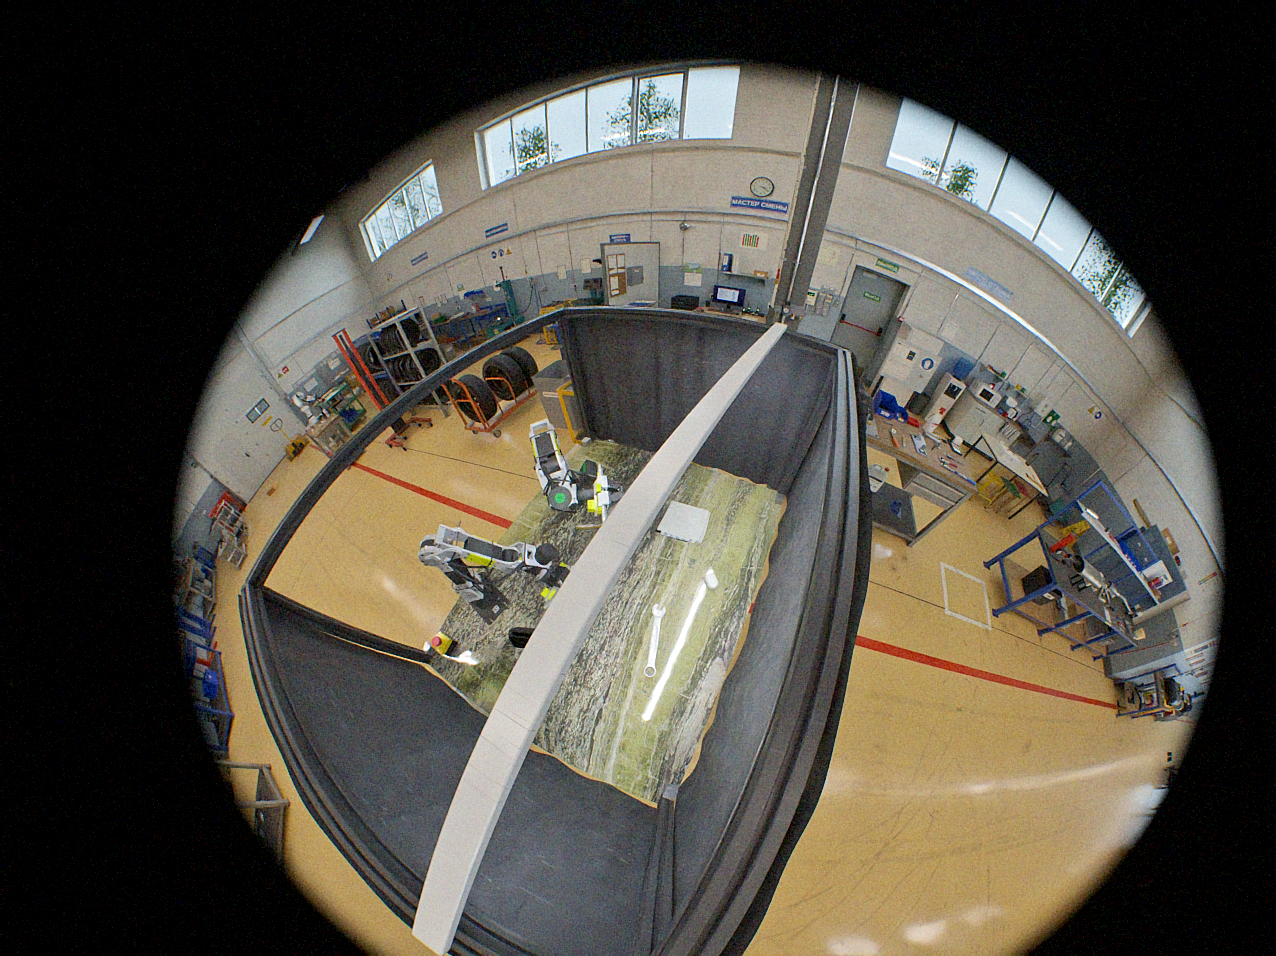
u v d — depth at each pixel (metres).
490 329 3.821
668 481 0.276
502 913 0.118
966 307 2.082
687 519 1.151
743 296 3.273
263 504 2.002
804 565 0.533
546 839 0.310
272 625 0.202
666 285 3.490
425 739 0.379
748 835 0.145
